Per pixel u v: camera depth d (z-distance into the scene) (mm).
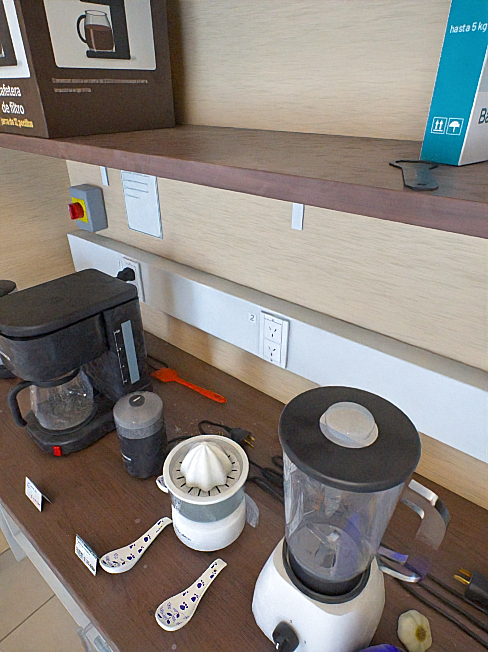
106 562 655
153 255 1130
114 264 1190
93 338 813
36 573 1564
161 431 794
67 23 605
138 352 918
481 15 359
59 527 739
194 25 776
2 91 674
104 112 691
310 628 513
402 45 572
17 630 1400
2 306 785
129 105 721
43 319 740
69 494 798
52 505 778
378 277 732
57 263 1342
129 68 699
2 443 913
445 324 686
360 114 644
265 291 924
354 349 753
